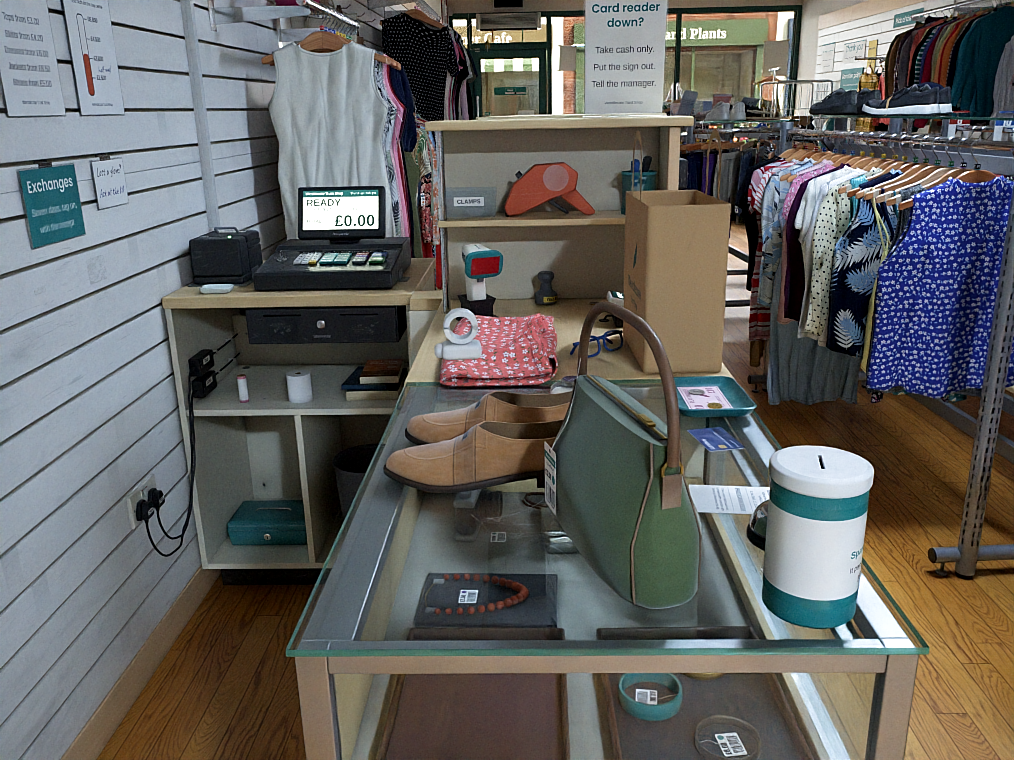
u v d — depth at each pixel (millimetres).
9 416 1639
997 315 2393
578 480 889
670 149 1908
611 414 869
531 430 1138
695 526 819
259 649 2322
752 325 3939
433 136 4266
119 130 2091
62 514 1818
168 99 2376
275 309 2301
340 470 2522
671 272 1499
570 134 2063
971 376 2650
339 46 2915
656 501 797
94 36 1963
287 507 2721
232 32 2893
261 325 2314
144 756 1943
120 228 2090
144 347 2211
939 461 3436
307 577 2627
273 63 3022
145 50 2237
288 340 2325
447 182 2104
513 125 1885
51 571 1774
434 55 5417
